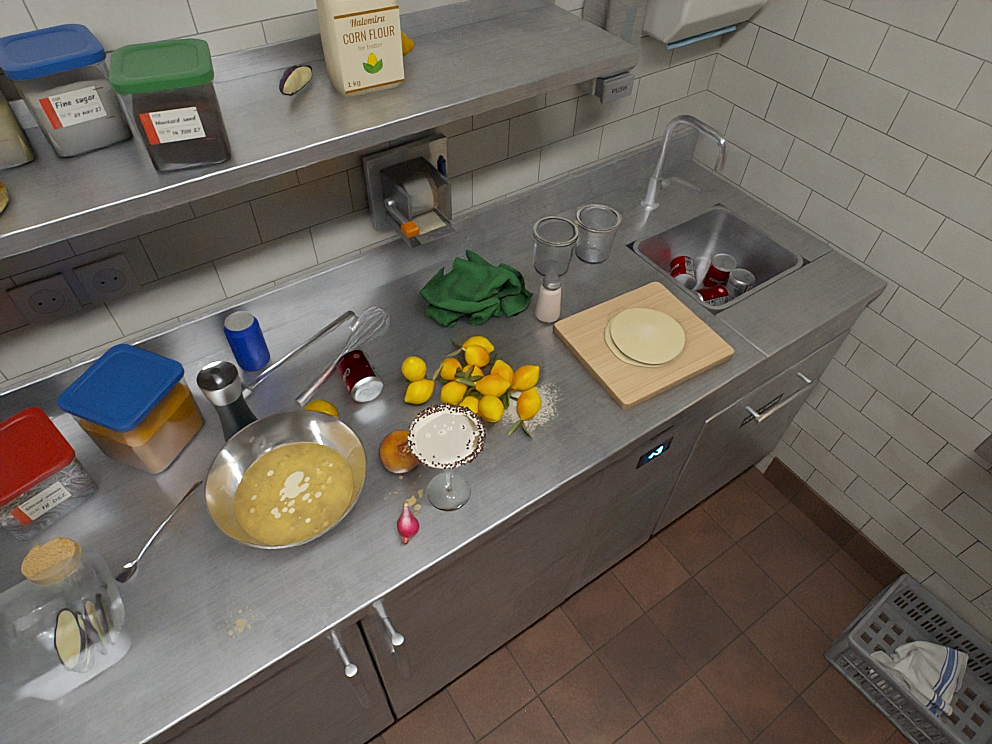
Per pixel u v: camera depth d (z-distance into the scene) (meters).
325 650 1.029
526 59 1.087
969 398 1.488
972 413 1.497
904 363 1.590
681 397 1.271
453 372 1.243
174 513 1.076
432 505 1.097
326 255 1.364
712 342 1.348
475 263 1.437
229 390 1.058
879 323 1.602
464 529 1.068
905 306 1.527
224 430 1.146
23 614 0.959
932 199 1.379
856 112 1.438
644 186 1.778
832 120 1.492
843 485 1.918
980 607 1.692
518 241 1.598
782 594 1.915
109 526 1.057
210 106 0.799
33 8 0.829
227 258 1.231
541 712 1.686
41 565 0.991
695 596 1.905
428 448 0.977
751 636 1.830
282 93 0.938
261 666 0.917
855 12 1.355
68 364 1.162
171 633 0.945
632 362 1.300
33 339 1.113
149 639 0.939
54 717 0.868
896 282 1.522
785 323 1.421
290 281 1.329
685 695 1.722
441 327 1.387
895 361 1.608
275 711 1.073
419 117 0.955
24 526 1.013
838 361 1.752
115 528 1.055
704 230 1.761
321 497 1.049
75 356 1.180
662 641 1.815
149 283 1.171
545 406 1.248
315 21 1.042
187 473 1.128
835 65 1.435
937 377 1.533
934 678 1.709
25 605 0.968
